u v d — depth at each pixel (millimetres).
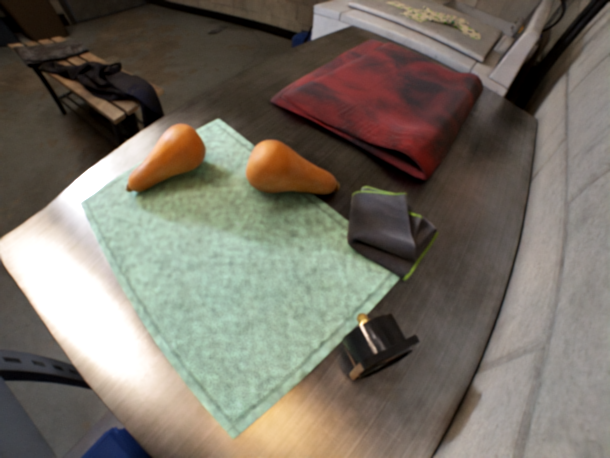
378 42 715
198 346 300
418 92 577
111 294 320
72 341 281
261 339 313
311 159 463
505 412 207
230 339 309
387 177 459
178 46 2468
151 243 358
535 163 530
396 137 463
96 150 1656
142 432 245
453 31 845
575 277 223
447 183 469
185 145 370
